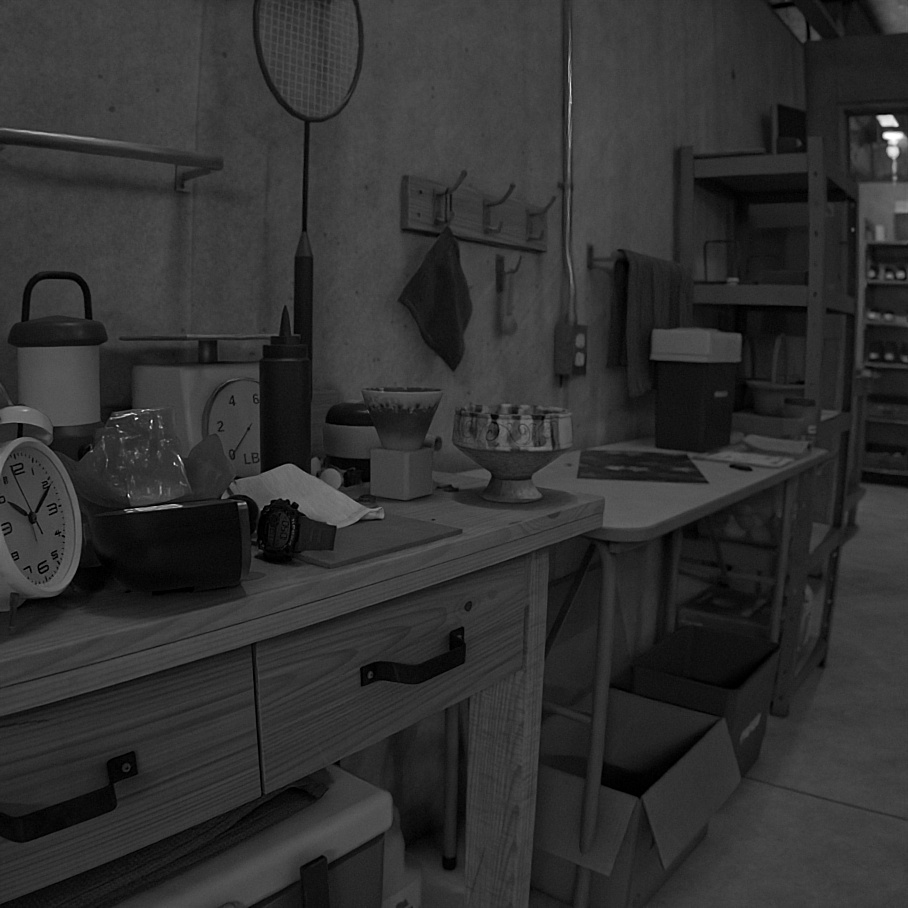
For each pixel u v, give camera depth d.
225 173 1.056
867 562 3.554
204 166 0.947
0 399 0.850
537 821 1.296
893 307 5.666
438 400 0.925
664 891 1.348
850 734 1.914
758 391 2.082
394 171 1.305
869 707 2.062
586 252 1.794
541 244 1.621
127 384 0.980
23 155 0.832
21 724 0.466
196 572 0.539
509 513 0.864
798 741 1.902
